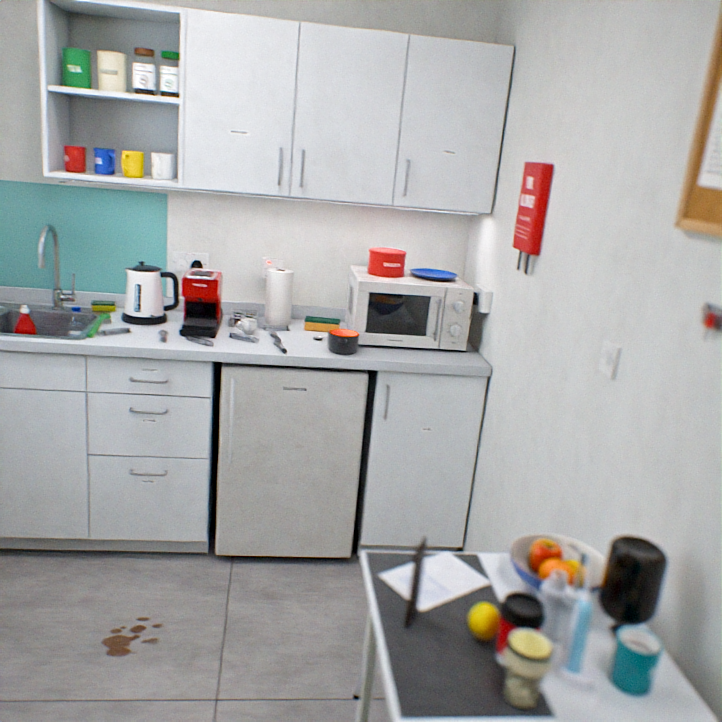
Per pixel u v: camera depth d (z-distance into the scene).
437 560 1.681
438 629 1.437
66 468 2.693
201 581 2.759
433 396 2.764
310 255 3.129
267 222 3.068
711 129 1.412
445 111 2.703
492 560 1.705
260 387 2.675
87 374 2.596
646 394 1.627
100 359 2.585
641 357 1.657
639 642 1.349
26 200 2.935
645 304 1.652
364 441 2.977
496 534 2.596
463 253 3.198
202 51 2.555
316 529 2.875
